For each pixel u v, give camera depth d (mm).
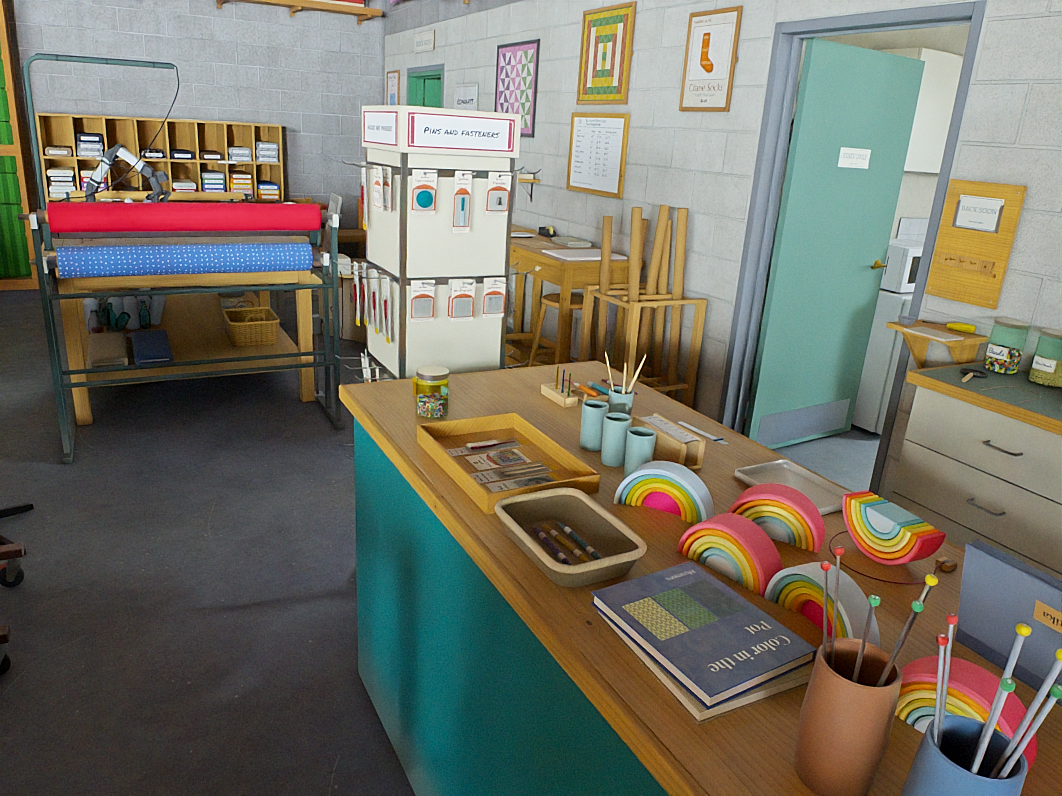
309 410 4263
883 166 3892
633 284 3726
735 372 3844
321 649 2337
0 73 6151
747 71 3514
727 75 3612
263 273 4053
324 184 8036
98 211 3197
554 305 4457
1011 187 2505
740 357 3828
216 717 2039
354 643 2375
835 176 3714
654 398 2022
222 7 7073
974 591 1016
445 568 1480
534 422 1799
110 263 3450
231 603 2527
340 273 4085
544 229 5170
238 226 3490
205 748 1934
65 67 6643
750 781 813
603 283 4025
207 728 1999
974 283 2653
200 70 7154
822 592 1051
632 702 920
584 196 4837
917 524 1232
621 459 1582
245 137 7349
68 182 6435
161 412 4094
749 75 3505
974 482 2306
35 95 6604
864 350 4306
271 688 2160
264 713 2066
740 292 3708
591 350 4692
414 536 1632
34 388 4315
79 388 3800
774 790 803
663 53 4021
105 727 1974
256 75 7396
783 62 3372
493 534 1286
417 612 1669
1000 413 2193
